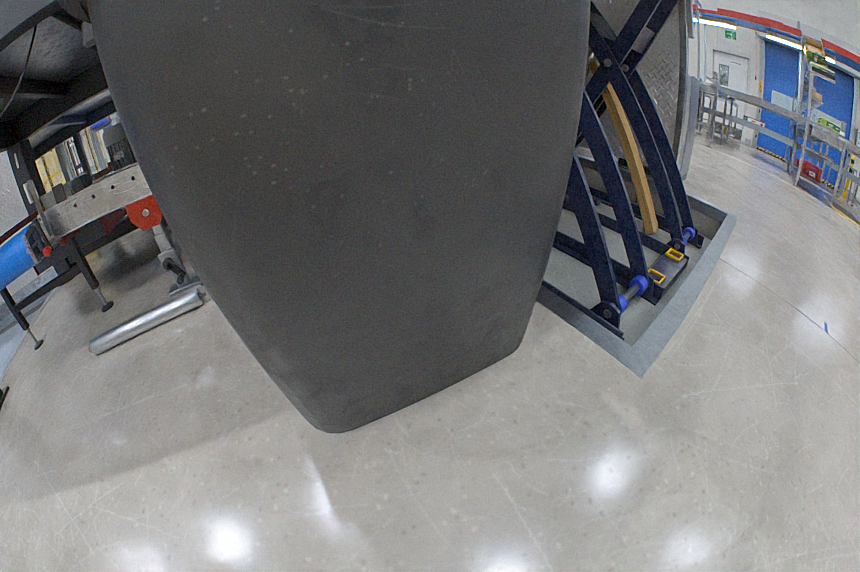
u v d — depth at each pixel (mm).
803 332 351
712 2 2548
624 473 314
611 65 859
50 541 189
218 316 713
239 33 132
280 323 271
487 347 458
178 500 335
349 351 329
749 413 295
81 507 275
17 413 411
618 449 345
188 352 613
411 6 161
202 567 256
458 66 202
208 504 338
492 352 475
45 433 386
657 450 322
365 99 192
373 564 280
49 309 907
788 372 306
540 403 438
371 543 303
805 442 184
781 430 235
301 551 293
